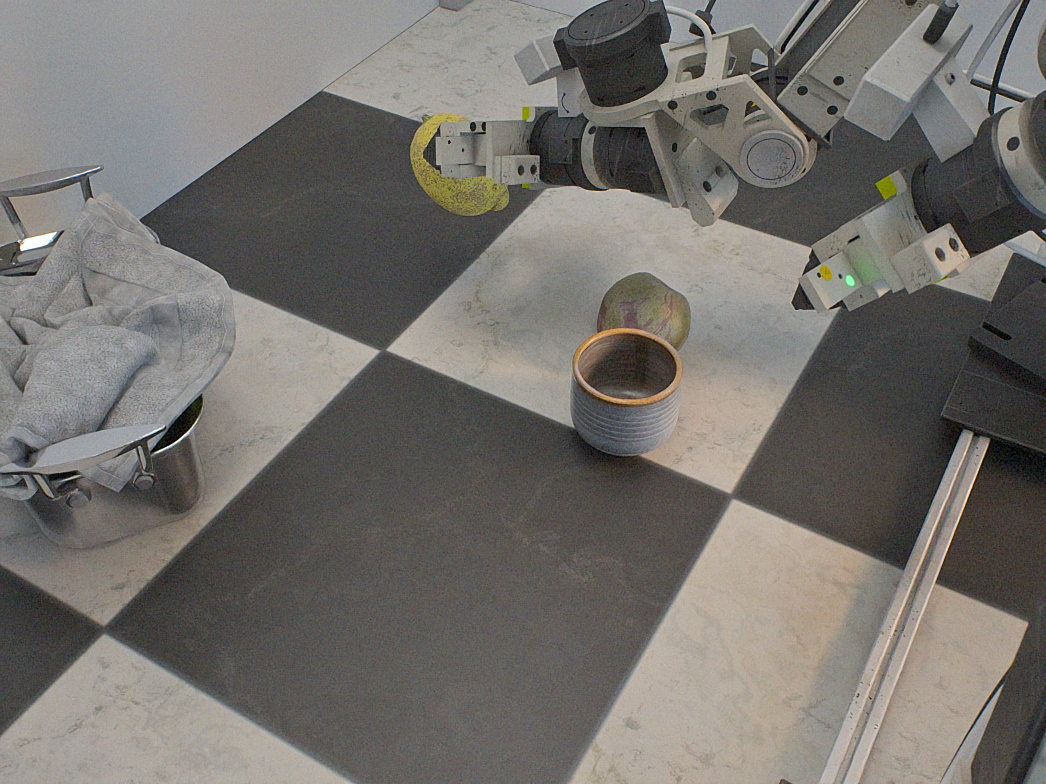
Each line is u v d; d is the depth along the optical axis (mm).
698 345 901
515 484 796
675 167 752
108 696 678
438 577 739
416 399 860
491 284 961
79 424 665
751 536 760
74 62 908
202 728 662
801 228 1014
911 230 544
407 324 924
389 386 871
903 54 519
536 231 1016
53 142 918
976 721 469
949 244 530
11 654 701
